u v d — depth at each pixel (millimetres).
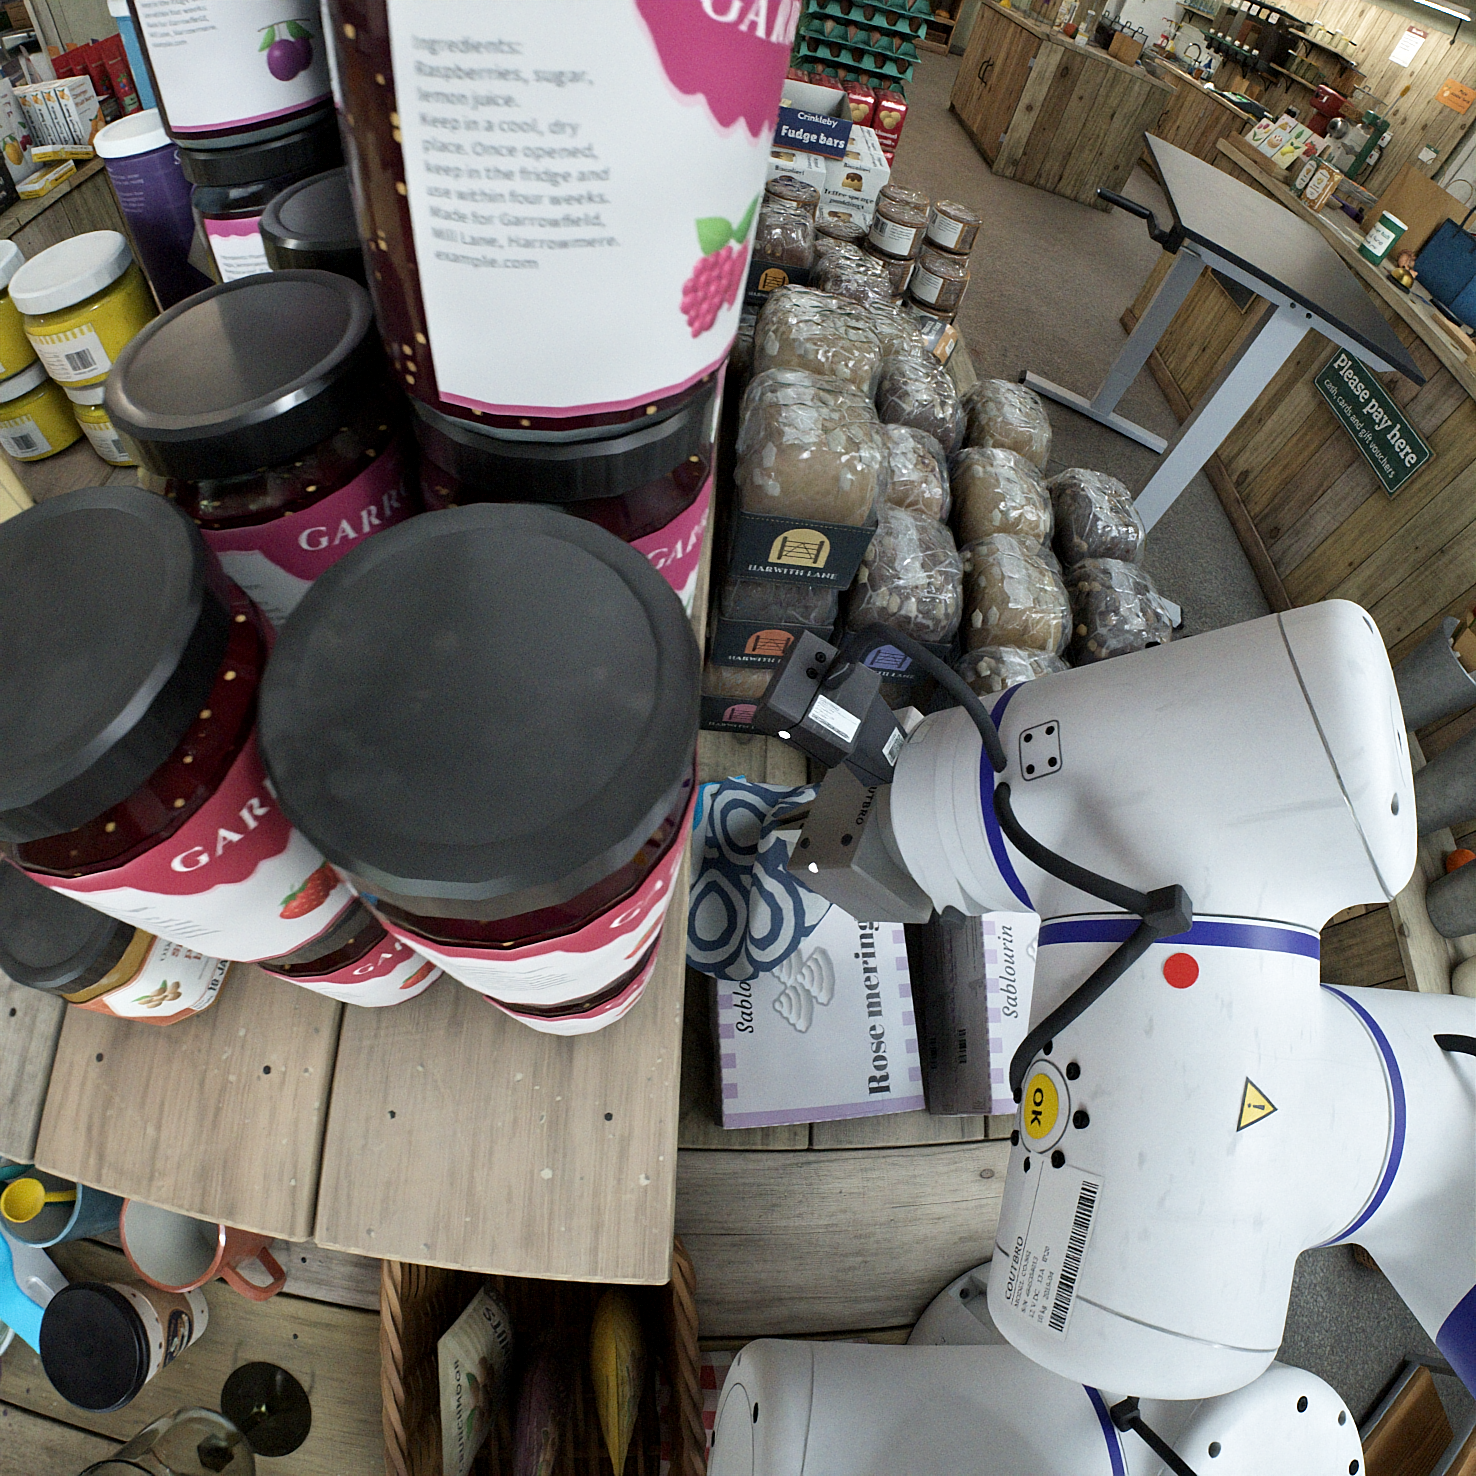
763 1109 452
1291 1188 149
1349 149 2927
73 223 1188
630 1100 253
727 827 541
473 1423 284
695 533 163
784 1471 210
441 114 66
